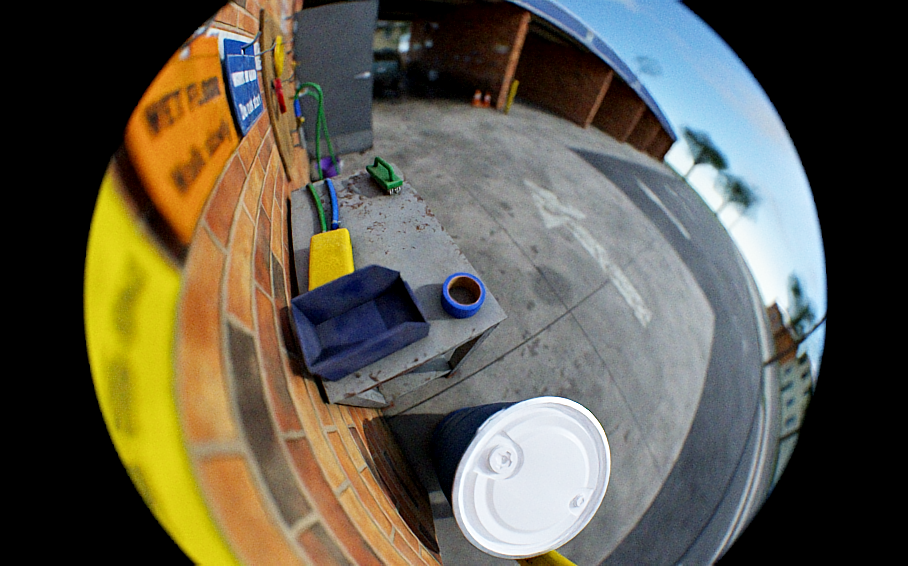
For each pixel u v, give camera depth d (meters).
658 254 2.461
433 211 1.870
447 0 2.392
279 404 0.219
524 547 0.297
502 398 1.189
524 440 0.440
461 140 2.865
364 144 2.256
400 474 0.633
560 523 0.329
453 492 0.356
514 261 1.729
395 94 4.467
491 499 0.360
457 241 1.730
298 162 1.109
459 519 0.322
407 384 0.947
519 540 0.301
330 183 0.664
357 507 0.233
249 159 0.296
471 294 0.552
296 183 0.915
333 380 0.382
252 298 0.253
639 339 1.578
